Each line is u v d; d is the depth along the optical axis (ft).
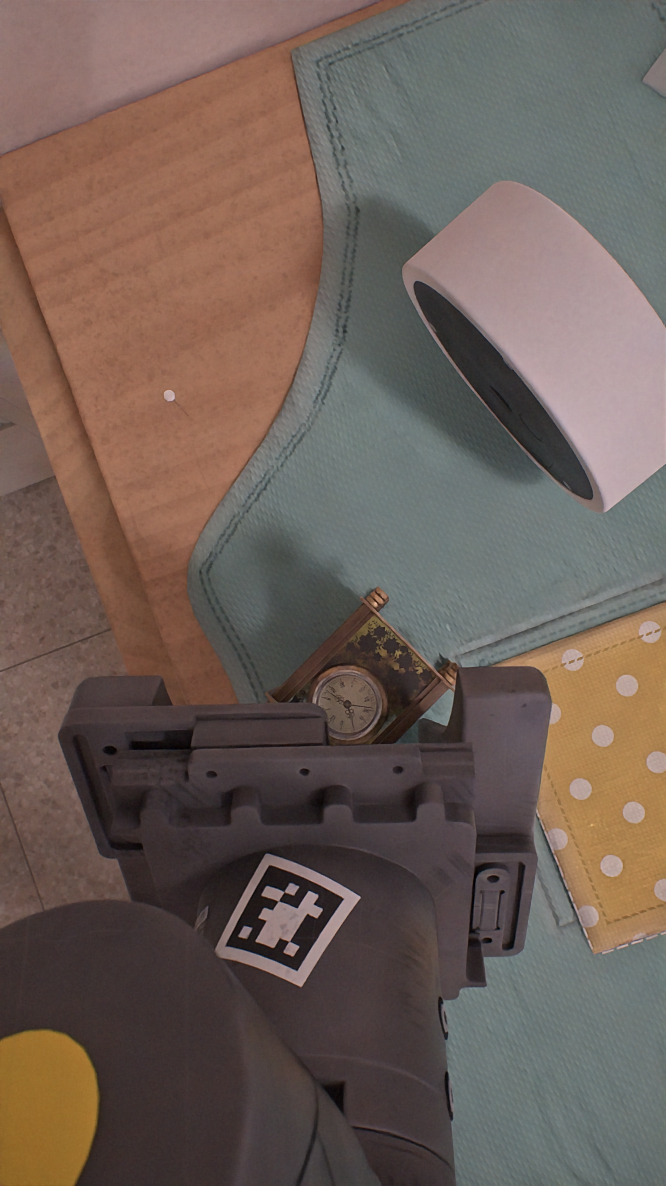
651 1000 1.027
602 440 0.775
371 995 0.549
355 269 1.077
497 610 1.053
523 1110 1.029
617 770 1.036
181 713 0.635
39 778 3.664
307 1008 0.533
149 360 1.090
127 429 1.088
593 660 1.042
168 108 1.101
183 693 1.074
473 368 0.946
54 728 3.669
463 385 1.066
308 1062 0.509
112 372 1.091
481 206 0.812
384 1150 0.484
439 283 0.782
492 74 1.078
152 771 0.624
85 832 3.646
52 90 1.059
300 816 0.620
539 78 1.075
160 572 1.079
